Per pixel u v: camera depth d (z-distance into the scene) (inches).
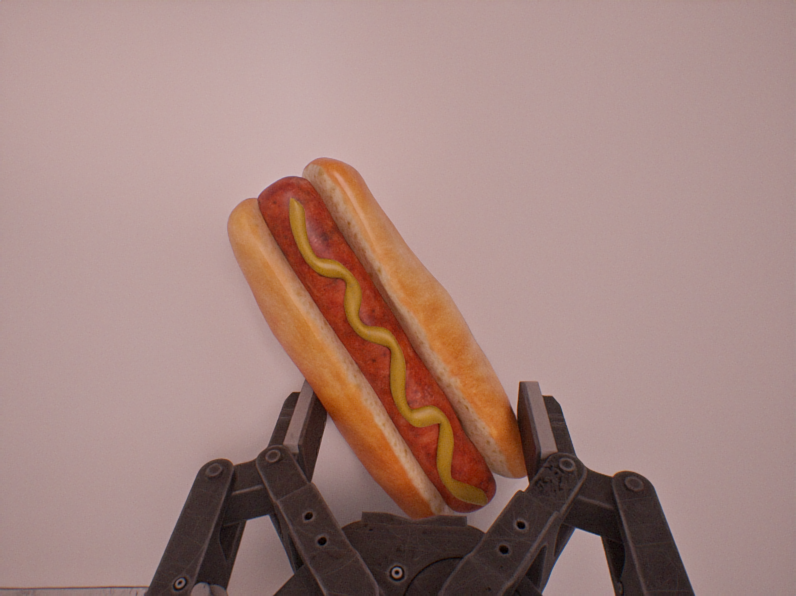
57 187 7.72
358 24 8.46
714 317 10.38
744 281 10.47
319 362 7.11
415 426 7.20
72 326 7.91
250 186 8.30
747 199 10.33
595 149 9.54
